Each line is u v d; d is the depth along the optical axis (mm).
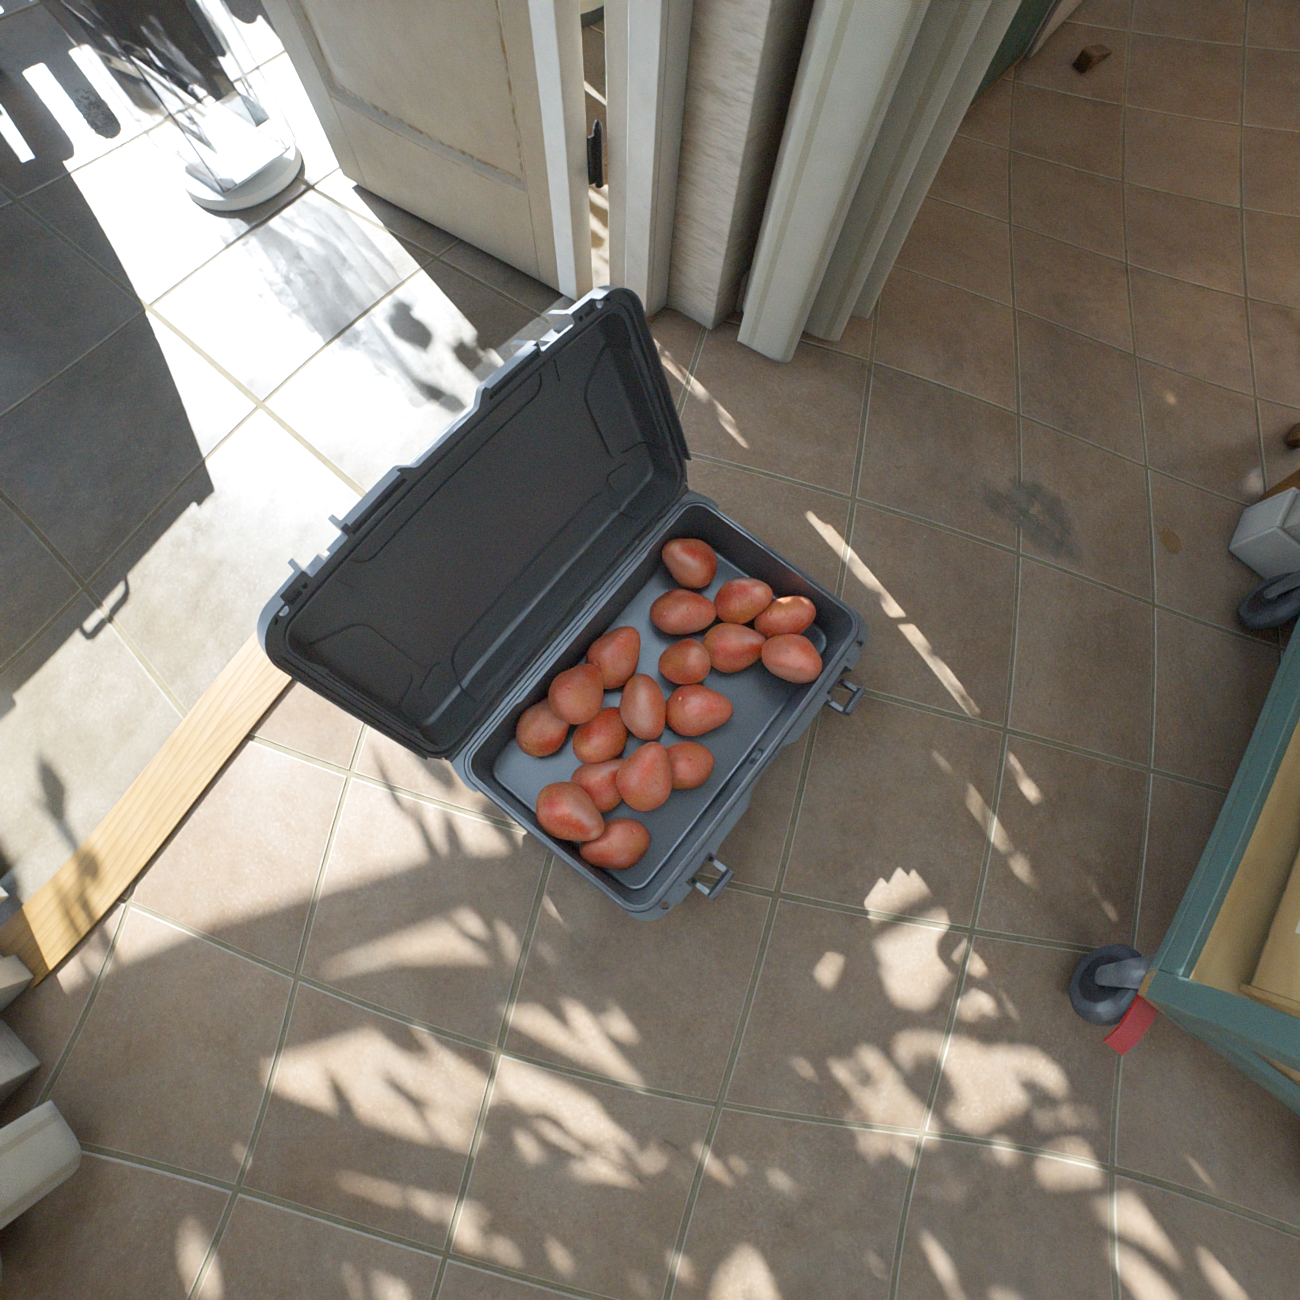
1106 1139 708
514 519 674
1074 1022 747
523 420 613
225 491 895
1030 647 888
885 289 1061
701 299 955
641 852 752
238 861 756
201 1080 677
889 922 780
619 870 781
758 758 746
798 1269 656
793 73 613
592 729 763
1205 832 825
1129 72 1327
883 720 849
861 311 976
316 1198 650
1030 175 1204
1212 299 1132
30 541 859
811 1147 698
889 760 835
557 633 755
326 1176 658
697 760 762
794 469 941
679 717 787
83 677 806
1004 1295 658
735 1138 699
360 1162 665
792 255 749
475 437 576
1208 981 584
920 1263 662
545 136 695
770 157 718
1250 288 1147
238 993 710
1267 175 1245
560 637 762
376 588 576
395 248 1041
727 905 779
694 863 703
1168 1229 685
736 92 597
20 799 754
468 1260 643
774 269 788
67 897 719
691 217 810
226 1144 660
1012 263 1117
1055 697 870
